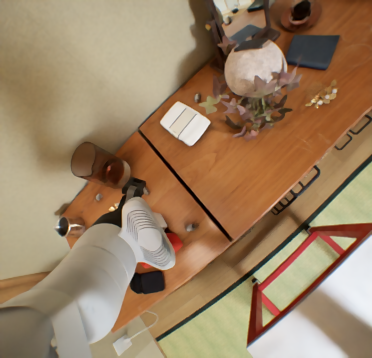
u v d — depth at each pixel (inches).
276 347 15.47
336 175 39.75
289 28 19.02
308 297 15.54
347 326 14.13
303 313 15.37
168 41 18.07
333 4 18.47
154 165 21.88
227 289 43.00
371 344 13.54
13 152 16.14
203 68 22.59
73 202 25.39
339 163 39.99
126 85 19.12
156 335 46.00
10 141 15.32
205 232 18.28
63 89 15.35
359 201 36.96
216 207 18.44
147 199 21.26
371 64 15.91
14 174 17.64
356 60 16.43
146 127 23.52
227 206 18.10
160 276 18.30
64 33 12.56
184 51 20.09
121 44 15.63
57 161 20.20
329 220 38.45
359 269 14.64
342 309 14.45
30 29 11.43
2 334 2.86
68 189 24.22
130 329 43.09
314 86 17.37
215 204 18.54
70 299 4.05
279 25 20.24
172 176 20.79
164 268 8.64
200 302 44.39
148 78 20.10
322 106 16.72
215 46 17.92
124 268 7.20
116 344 37.00
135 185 11.75
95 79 16.58
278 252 41.05
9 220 21.01
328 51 16.84
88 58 14.82
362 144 38.92
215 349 40.45
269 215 43.53
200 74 22.53
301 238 39.87
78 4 11.93
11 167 16.95
